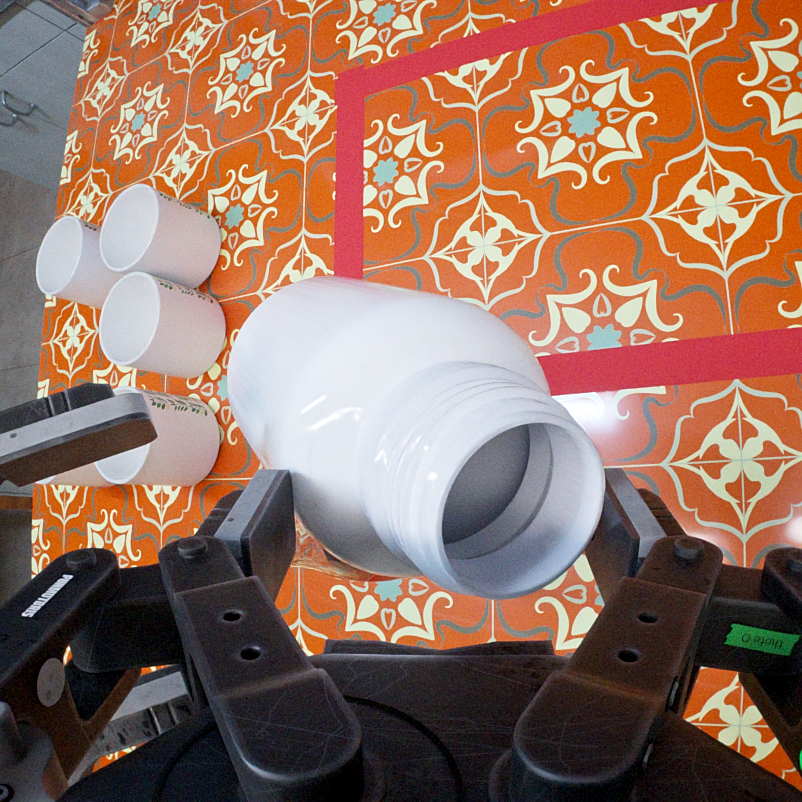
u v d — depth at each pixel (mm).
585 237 481
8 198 2726
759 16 424
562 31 507
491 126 531
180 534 653
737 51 432
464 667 84
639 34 473
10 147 1883
